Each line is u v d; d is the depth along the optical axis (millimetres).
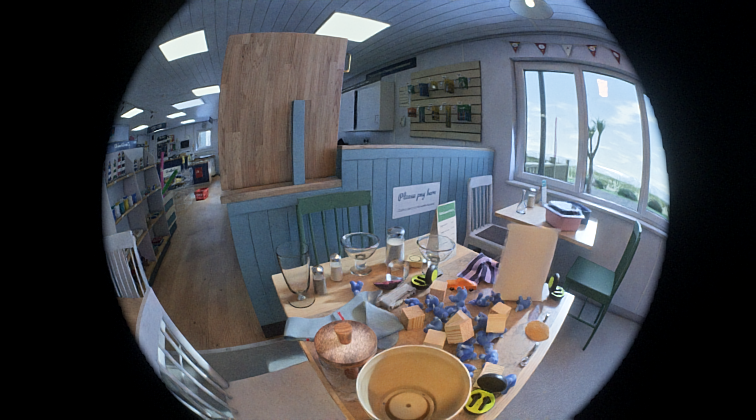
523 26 1270
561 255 1560
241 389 425
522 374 302
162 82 1572
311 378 558
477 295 595
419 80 2419
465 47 1993
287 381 523
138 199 1191
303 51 939
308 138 1164
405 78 2876
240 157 982
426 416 251
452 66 2192
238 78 811
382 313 513
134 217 1167
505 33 1538
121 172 853
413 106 2833
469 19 1455
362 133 3995
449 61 2226
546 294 546
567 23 838
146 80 1129
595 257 1250
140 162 1407
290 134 1098
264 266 1086
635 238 674
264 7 1096
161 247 1689
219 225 2839
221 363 823
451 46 2137
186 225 2692
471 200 1736
